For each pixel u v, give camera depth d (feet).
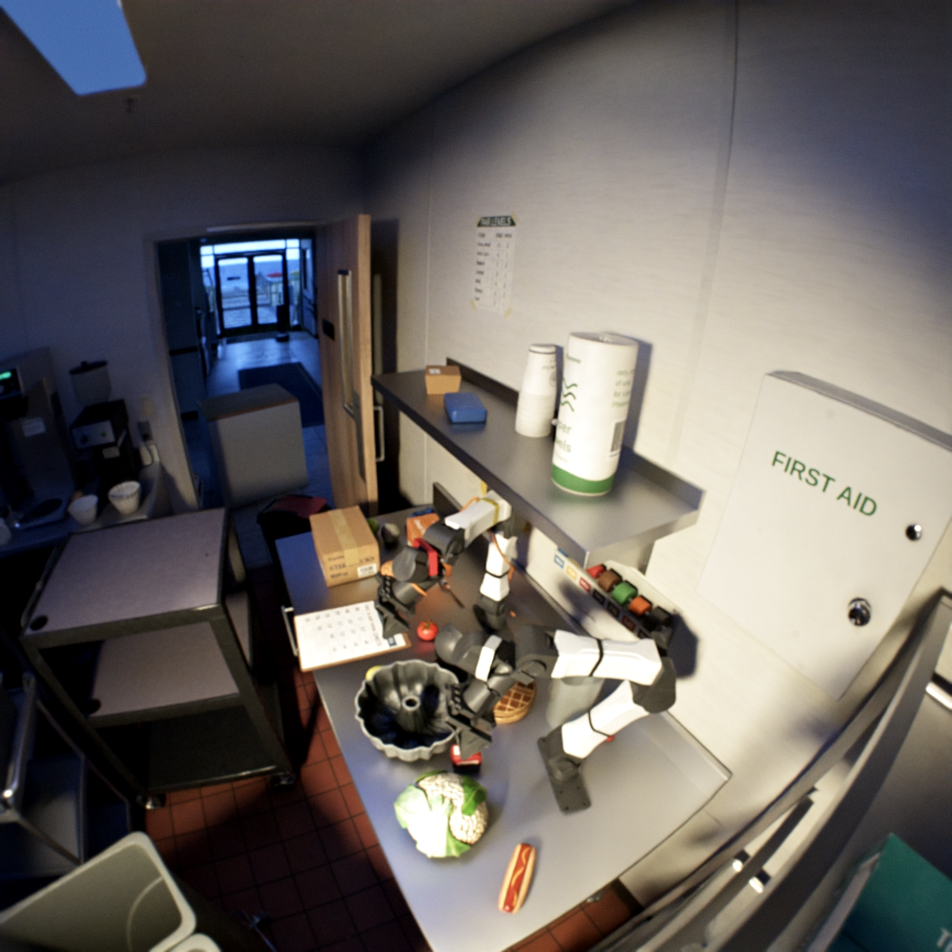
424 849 2.338
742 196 1.936
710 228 2.160
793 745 2.262
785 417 1.744
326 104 4.241
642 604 3.127
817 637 1.750
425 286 5.462
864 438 1.448
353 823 4.946
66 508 5.365
